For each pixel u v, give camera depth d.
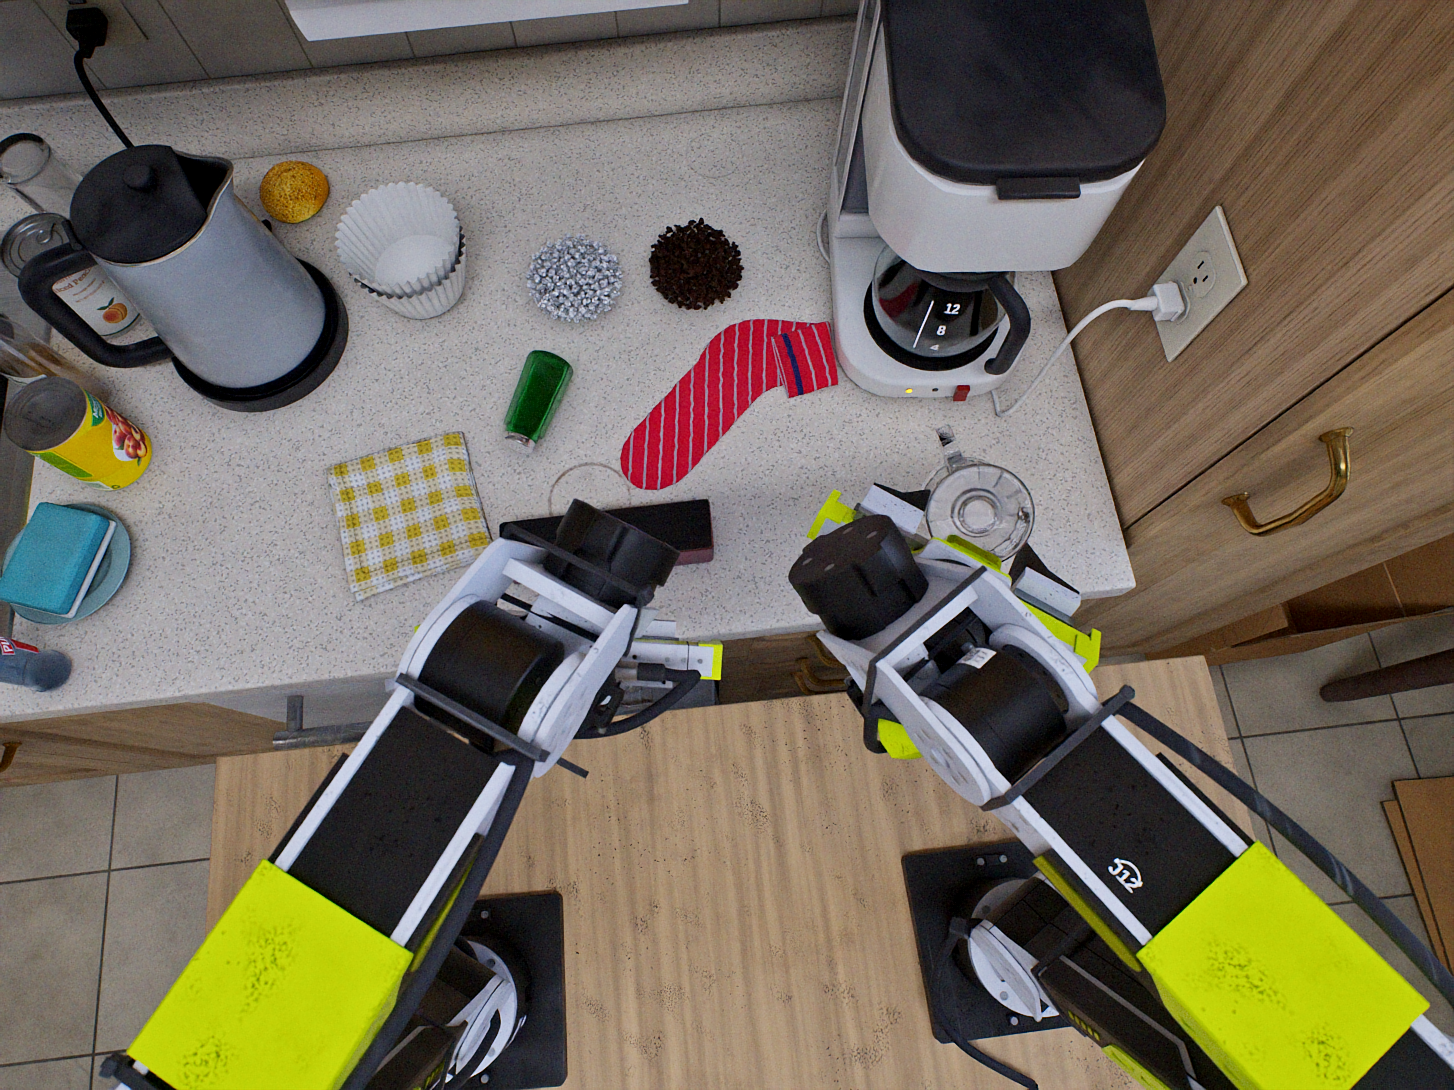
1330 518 0.855
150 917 1.630
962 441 0.903
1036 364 0.928
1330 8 0.545
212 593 0.865
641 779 0.784
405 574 0.857
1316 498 0.649
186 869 1.655
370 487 0.888
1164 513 0.800
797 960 0.737
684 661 0.540
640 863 0.762
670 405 0.917
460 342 0.946
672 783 0.782
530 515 0.885
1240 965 0.340
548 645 0.376
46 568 0.828
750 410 0.917
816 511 0.882
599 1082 0.712
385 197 0.892
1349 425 0.618
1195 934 0.346
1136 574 0.986
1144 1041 0.464
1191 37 0.683
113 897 1.642
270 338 0.857
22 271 0.743
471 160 1.019
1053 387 0.920
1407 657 1.743
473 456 0.905
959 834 0.766
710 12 0.925
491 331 0.950
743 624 0.848
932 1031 0.719
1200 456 0.733
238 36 0.889
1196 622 1.352
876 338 0.891
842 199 0.871
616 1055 0.718
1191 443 0.743
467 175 1.013
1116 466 0.874
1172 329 0.743
